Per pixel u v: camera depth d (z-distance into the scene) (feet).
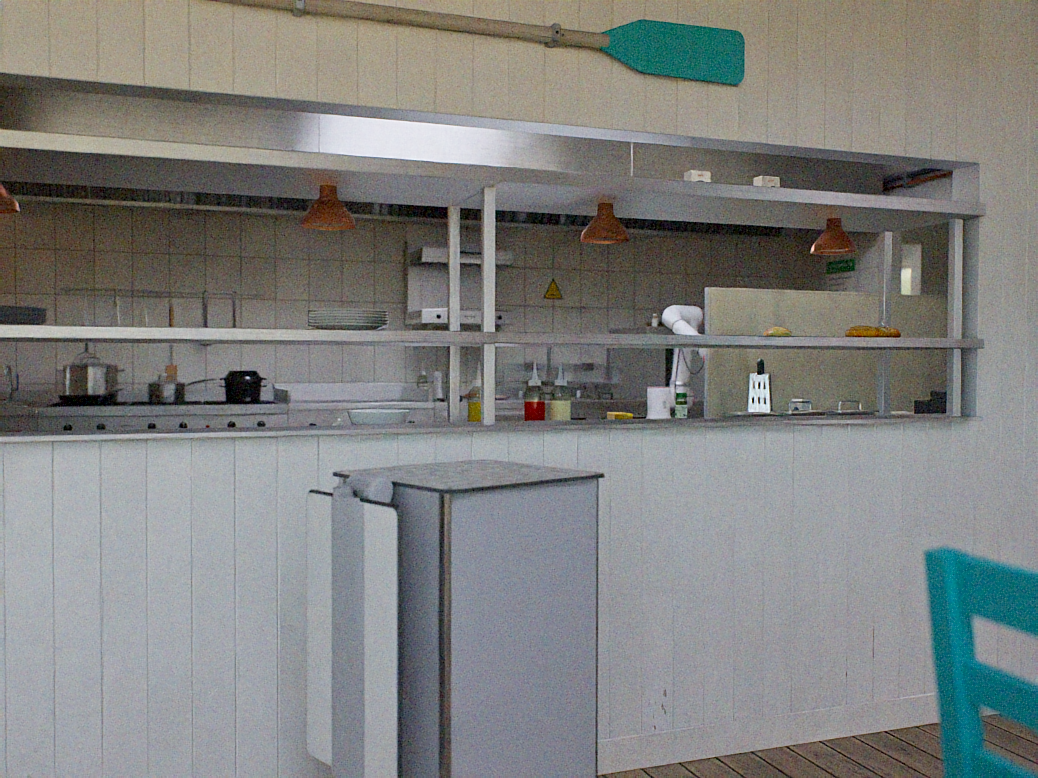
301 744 7.976
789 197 9.279
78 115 15.265
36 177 8.159
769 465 9.448
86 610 7.401
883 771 8.990
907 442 10.005
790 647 9.577
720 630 9.300
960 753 3.975
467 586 6.486
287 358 19.753
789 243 23.777
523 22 8.489
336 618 6.654
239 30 7.688
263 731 7.870
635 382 21.993
